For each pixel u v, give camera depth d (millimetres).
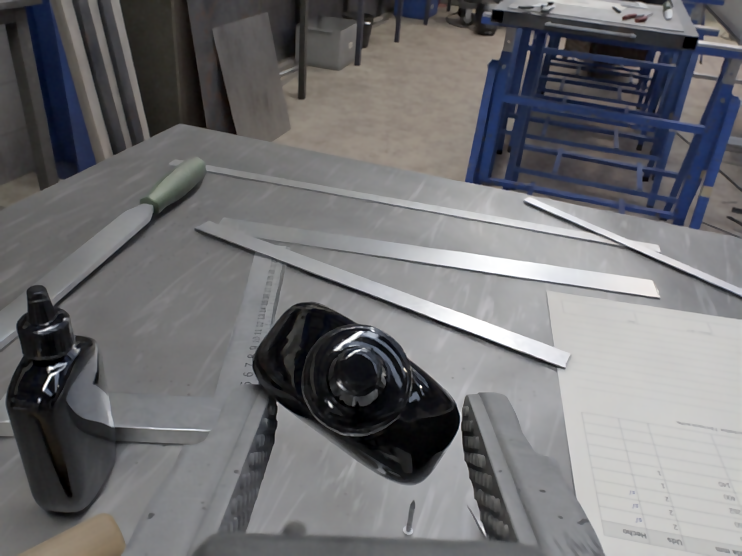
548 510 114
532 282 582
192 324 488
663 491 384
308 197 699
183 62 2813
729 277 620
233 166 755
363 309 524
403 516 355
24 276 525
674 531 360
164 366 445
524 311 540
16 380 295
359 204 694
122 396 400
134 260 560
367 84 4534
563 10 2025
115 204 648
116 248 557
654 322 540
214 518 110
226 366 441
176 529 106
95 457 339
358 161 800
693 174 2160
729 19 3454
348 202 696
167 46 2736
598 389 460
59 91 2785
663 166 2938
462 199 727
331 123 3748
